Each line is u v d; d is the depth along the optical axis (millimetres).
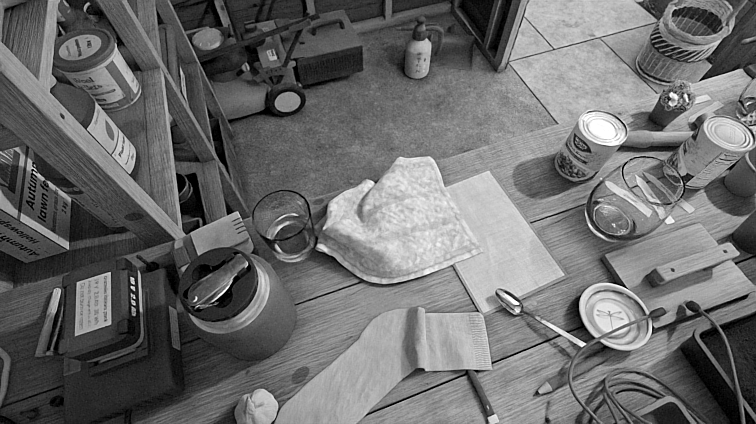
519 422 500
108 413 477
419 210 631
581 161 646
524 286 590
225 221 588
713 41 1792
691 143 642
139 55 903
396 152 1816
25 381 529
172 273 607
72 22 1031
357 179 1740
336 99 1996
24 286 598
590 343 524
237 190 1586
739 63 1020
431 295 586
